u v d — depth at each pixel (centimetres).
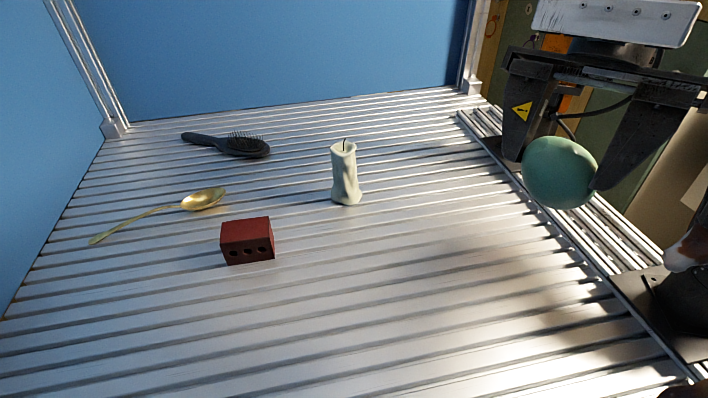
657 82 26.7
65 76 77.2
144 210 69.3
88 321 52.5
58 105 73.3
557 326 49.2
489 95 186.3
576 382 43.6
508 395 43.8
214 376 45.5
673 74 26.0
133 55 86.3
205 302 53.5
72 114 77.6
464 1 93.6
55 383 45.2
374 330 49.3
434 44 99.2
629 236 58.7
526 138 32.8
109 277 57.4
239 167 80.1
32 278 57.7
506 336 48.2
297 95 100.6
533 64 31.1
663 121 26.6
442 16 94.9
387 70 101.2
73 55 80.4
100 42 83.3
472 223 65.2
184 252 61.0
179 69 90.3
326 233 63.8
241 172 77.7
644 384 43.1
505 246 61.2
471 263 57.5
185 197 71.9
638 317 49.0
